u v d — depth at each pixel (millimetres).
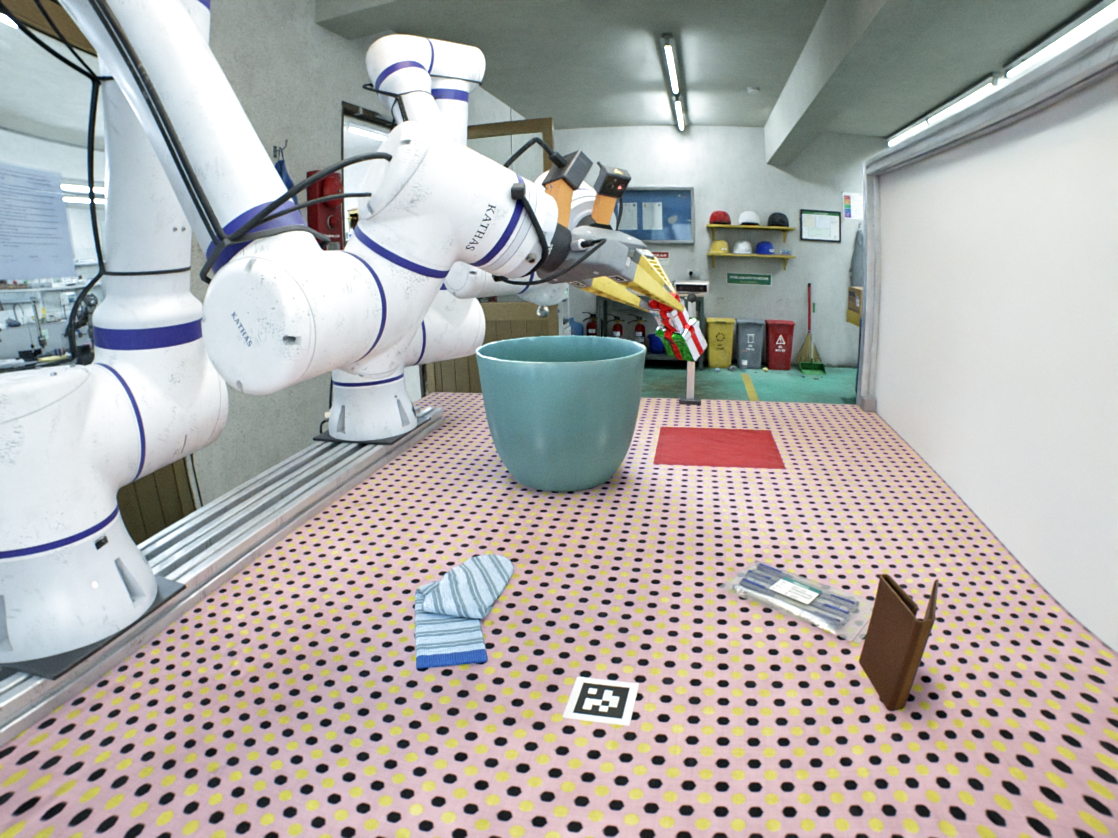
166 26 371
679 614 667
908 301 1218
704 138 5864
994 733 409
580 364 918
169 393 627
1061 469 596
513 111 5189
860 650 563
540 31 3133
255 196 392
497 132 3283
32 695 433
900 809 355
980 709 438
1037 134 622
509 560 801
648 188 6093
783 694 514
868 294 1448
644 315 6533
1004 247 737
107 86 507
